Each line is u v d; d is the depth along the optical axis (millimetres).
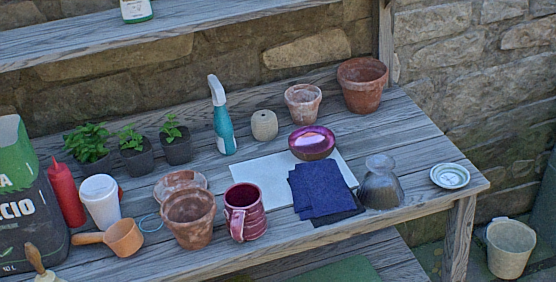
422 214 1538
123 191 1593
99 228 1472
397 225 2356
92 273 1365
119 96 1700
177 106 1739
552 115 2281
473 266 2356
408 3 1823
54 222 1349
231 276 2116
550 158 2295
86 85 1656
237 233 1329
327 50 1822
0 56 1375
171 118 1631
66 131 1685
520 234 2312
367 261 2079
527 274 2303
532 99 2211
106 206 1416
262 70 1807
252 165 1630
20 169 1229
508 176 2410
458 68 2027
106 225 1455
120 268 1370
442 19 1885
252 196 1433
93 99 1682
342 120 1764
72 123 1719
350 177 1553
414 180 1523
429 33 1902
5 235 1307
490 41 2003
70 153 1573
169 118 1631
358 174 1561
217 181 1589
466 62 2023
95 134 1585
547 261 2345
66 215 1465
